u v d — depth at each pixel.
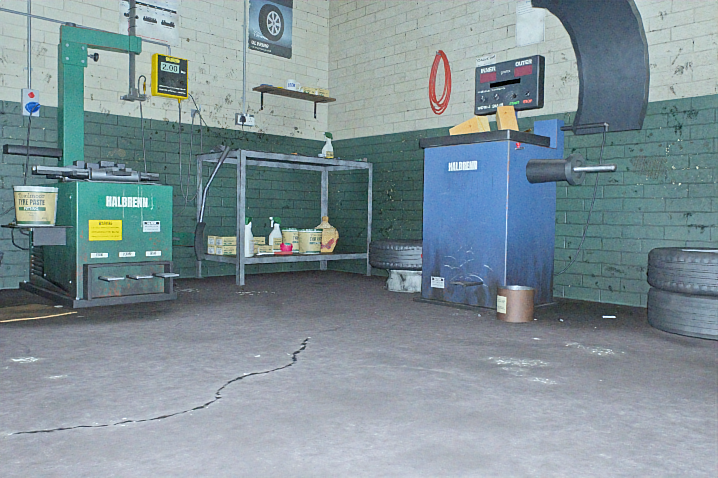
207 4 4.435
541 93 3.265
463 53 4.179
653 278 2.646
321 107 5.204
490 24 4.014
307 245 4.586
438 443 1.266
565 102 3.630
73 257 2.976
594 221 3.507
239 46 4.631
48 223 2.932
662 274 2.563
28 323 2.525
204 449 1.212
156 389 1.617
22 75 3.624
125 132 4.059
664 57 3.215
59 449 1.199
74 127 3.691
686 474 1.133
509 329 2.581
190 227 4.409
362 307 3.129
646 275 3.296
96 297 3.022
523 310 2.758
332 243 4.806
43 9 3.688
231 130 4.611
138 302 3.148
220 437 1.278
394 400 1.557
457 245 3.186
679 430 1.371
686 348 2.258
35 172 3.155
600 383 1.753
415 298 3.367
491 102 3.458
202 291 3.655
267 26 4.795
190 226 4.409
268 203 4.868
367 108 4.885
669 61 3.197
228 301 3.258
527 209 3.084
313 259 4.414
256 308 3.034
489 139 3.007
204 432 1.306
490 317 2.884
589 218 3.287
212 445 1.234
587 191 3.536
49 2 3.710
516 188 3.008
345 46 5.071
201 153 4.357
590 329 2.615
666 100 3.210
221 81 4.537
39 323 2.530
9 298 3.227
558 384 1.735
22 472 1.091
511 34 3.898
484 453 1.217
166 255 3.264
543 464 1.167
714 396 1.643
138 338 2.264
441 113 4.261
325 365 1.907
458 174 3.175
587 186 3.536
